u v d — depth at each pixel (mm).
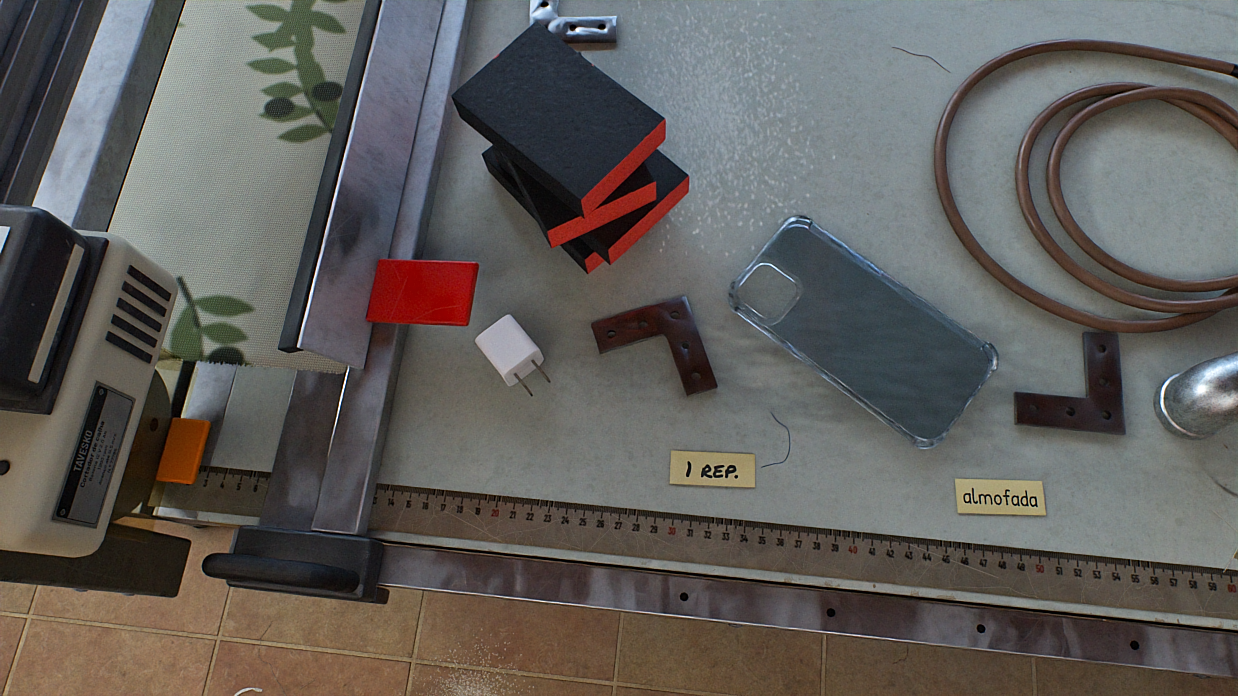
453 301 494
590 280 531
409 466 496
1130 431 489
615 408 503
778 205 544
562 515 483
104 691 1293
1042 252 527
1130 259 524
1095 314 513
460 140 567
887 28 586
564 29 589
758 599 471
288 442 500
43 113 428
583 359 514
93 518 379
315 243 488
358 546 462
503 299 529
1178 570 463
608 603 473
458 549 498
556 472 492
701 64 581
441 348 519
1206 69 561
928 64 575
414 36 556
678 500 484
